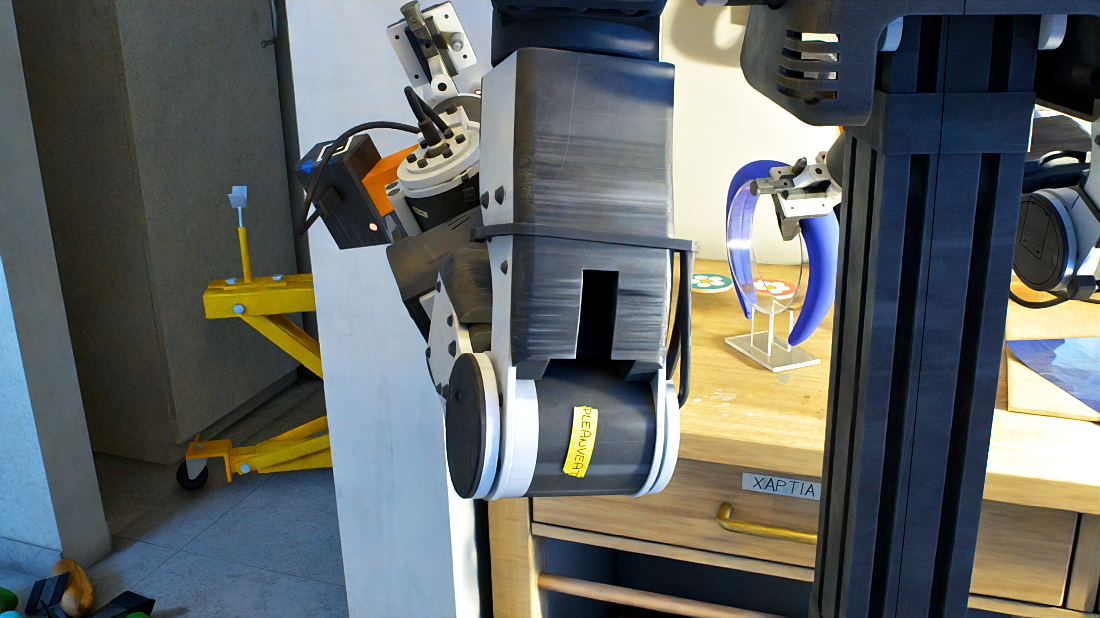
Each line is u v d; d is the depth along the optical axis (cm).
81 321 241.7
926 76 42.7
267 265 269.5
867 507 48.2
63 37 217.4
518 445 38.7
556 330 38.3
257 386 270.1
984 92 41.8
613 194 38.8
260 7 256.1
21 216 182.1
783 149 126.4
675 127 130.2
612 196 38.8
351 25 82.5
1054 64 48.8
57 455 195.1
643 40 39.9
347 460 96.9
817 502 87.1
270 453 231.6
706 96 127.6
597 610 146.0
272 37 257.0
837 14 38.0
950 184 43.2
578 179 38.5
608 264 38.6
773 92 42.7
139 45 218.0
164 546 212.5
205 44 238.0
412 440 93.5
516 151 38.4
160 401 240.8
